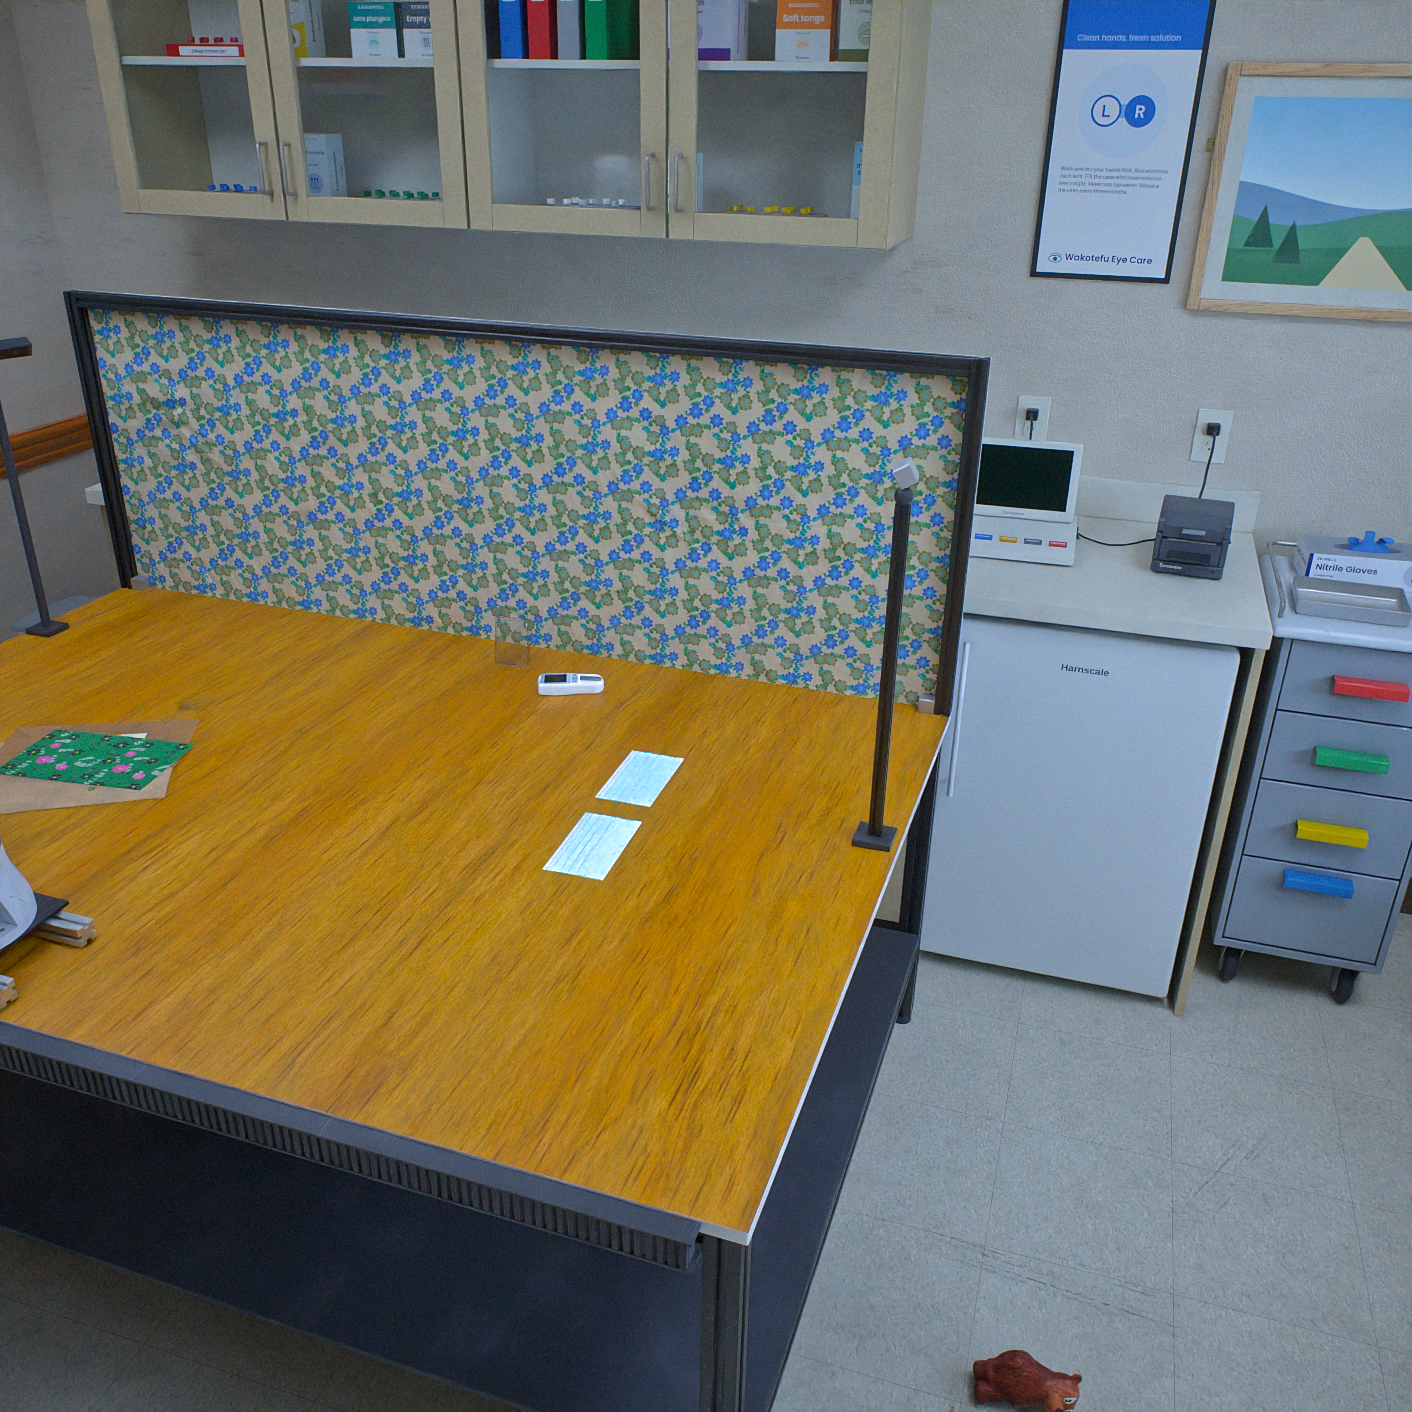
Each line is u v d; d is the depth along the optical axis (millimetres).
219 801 2067
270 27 2682
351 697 2423
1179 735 2451
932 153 2700
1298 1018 2716
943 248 2771
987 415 2890
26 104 3302
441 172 2698
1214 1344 2004
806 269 2879
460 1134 1417
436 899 1826
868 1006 2371
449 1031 1572
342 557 2724
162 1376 1932
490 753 2227
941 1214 2229
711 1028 1583
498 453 2496
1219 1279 2114
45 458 3514
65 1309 2035
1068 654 2453
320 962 1692
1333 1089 2523
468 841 1967
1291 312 2596
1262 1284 2106
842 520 2320
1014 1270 2125
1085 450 2855
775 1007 1620
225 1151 2030
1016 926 2740
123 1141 2046
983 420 2154
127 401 2741
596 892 1847
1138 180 2593
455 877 1877
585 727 2322
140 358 2683
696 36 2437
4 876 1666
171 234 3344
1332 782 2519
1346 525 2752
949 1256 2149
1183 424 2769
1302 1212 2244
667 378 2318
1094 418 2821
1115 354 2753
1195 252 2608
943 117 2665
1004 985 2804
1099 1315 2049
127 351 2687
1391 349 2588
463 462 2530
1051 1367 1964
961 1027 2676
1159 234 2622
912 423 2205
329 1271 1827
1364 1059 2603
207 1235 1882
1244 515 2791
